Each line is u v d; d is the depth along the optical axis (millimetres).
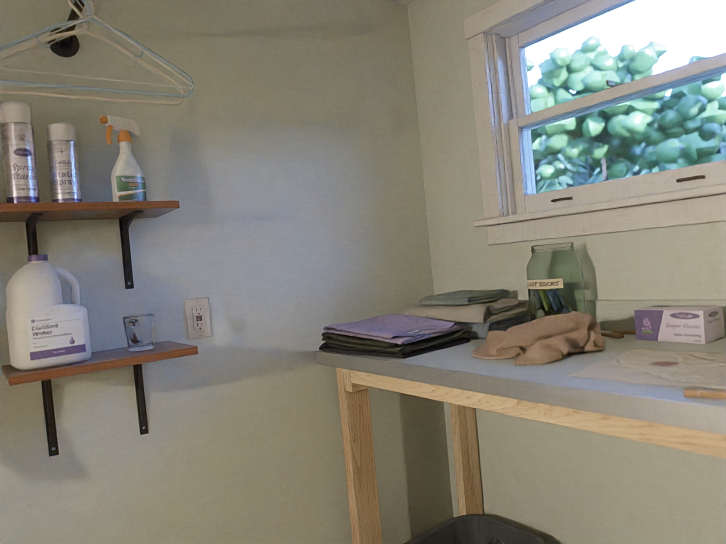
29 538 1324
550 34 1765
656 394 881
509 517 1921
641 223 1455
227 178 1668
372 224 1981
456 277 2036
